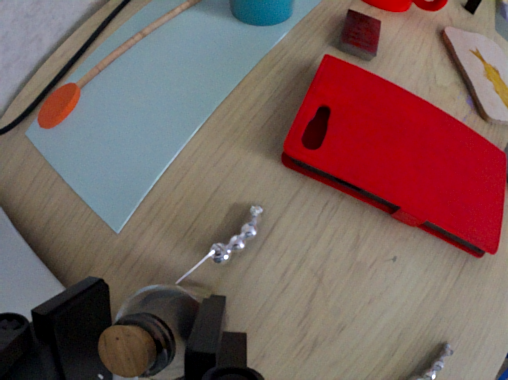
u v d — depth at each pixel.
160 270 0.171
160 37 0.224
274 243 0.175
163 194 0.185
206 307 0.082
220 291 0.168
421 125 0.176
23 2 0.169
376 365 0.151
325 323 0.161
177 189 0.186
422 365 0.148
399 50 0.219
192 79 0.208
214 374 0.053
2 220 0.163
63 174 0.189
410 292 0.164
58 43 0.246
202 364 0.056
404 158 0.169
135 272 0.171
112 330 0.068
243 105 0.202
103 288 0.089
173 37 0.223
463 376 0.141
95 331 0.080
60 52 0.230
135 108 0.202
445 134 0.174
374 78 0.186
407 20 0.233
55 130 0.201
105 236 0.177
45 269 0.154
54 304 0.063
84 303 0.075
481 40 0.222
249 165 0.189
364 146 0.171
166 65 0.213
